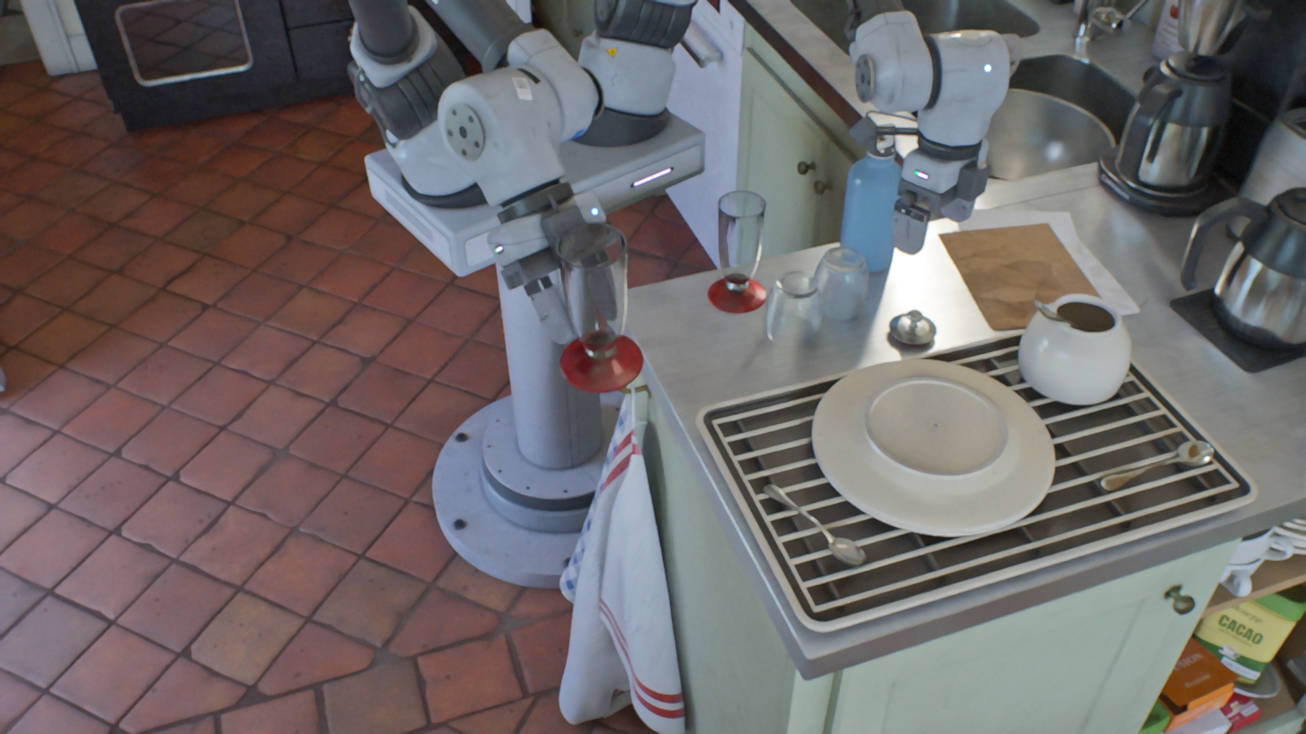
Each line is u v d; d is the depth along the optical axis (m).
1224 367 1.343
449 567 2.223
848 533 1.141
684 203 2.900
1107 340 1.222
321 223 3.117
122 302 2.859
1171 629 1.359
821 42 1.992
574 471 2.220
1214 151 1.540
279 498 2.360
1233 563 1.479
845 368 1.345
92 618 2.132
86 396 2.595
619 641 1.700
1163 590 1.259
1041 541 1.113
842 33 2.257
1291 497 1.188
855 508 1.166
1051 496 1.177
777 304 1.437
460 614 2.139
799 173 2.056
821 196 2.074
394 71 1.492
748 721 1.355
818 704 1.194
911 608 1.085
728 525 1.188
